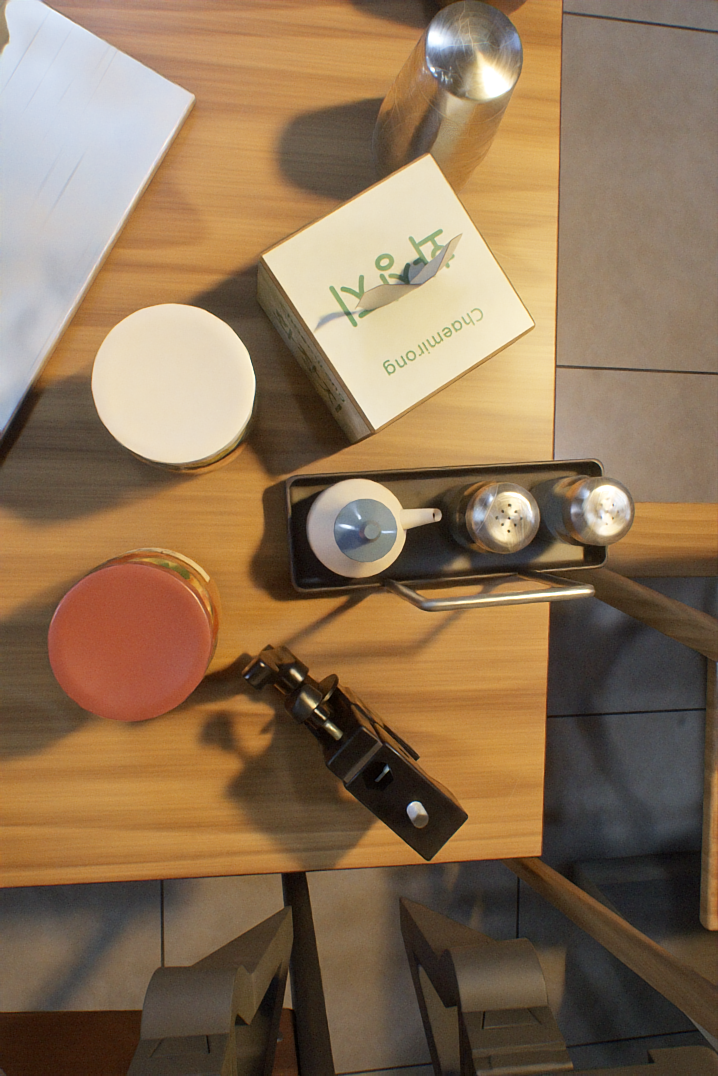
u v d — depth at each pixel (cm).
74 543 47.5
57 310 45.9
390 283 41.6
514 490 43.0
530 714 53.0
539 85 51.5
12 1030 50.9
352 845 51.2
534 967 16.6
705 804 76.8
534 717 53.0
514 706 52.7
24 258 45.5
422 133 42.7
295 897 70.1
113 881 48.9
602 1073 14.3
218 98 48.0
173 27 47.4
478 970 16.5
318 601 50.2
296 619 50.0
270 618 49.7
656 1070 14.3
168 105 46.6
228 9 47.9
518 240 51.6
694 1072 14.2
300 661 47.6
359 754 41.8
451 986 16.9
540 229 51.8
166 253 47.8
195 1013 16.0
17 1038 50.2
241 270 48.6
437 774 52.0
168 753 48.9
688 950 104.4
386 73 49.7
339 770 41.6
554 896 97.8
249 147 48.4
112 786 48.4
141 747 48.6
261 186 48.6
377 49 49.6
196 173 47.9
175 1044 15.6
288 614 49.9
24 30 45.0
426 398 42.3
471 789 52.4
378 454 50.5
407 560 50.7
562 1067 14.5
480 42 38.9
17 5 44.9
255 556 49.4
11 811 47.4
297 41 48.7
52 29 45.3
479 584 52.0
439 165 44.9
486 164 51.1
